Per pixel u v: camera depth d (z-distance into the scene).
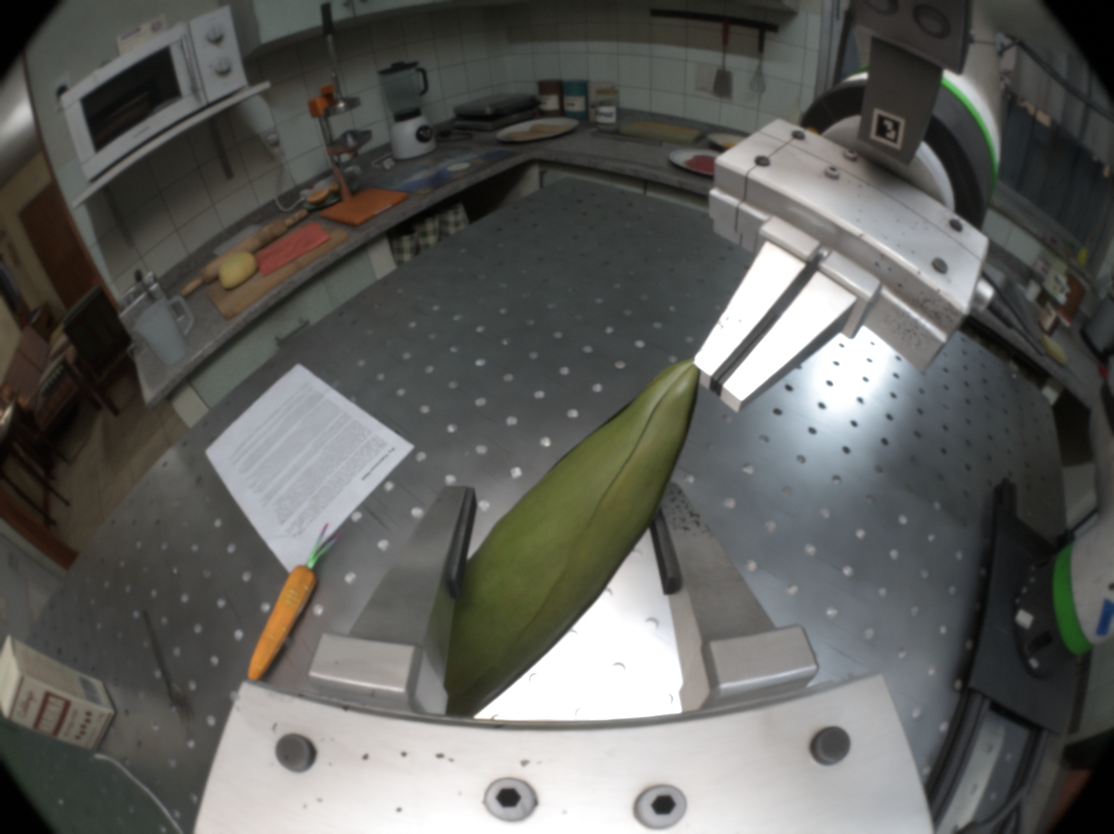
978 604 0.302
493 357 0.593
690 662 0.074
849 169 0.119
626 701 0.319
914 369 0.535
